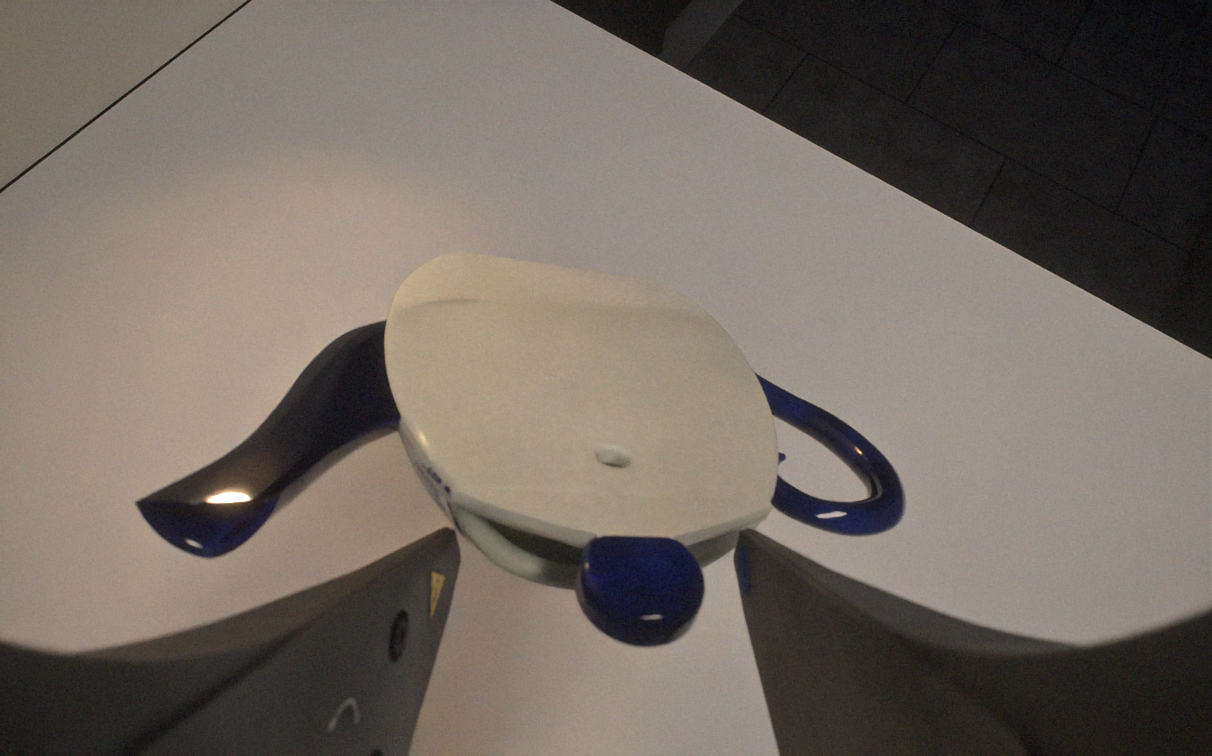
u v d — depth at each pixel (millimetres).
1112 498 352
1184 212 1552
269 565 313
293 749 69
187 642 63
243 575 311
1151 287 1466
